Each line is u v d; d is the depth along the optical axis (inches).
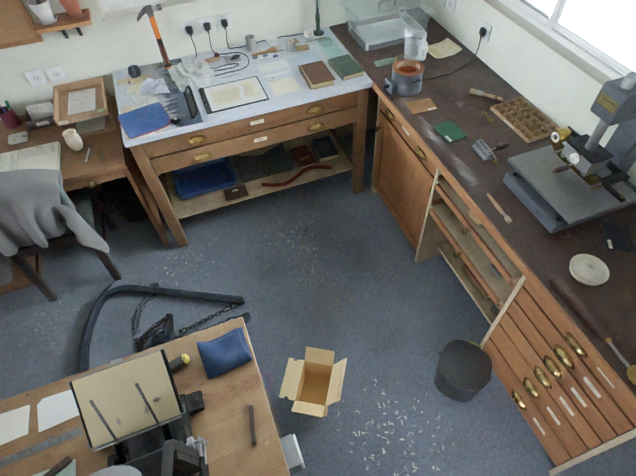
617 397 55.25
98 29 89.19
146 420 44.02
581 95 74.99
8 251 80.80
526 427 81.41
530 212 68.46
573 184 66.60
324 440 80.63
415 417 82.86
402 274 102.95
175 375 53.24
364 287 100.93
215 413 50.36
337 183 122.20
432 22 107.26
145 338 92.65
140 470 34.21
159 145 85.41
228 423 49.65
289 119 92.40
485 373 78.34
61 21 82.37
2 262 85.70
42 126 92.62
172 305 98.92
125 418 43.64
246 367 53.70
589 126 75.38
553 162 69.71
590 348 54.73
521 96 87.55
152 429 47.91
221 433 49.00
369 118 133.54
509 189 71.64
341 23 107.96
